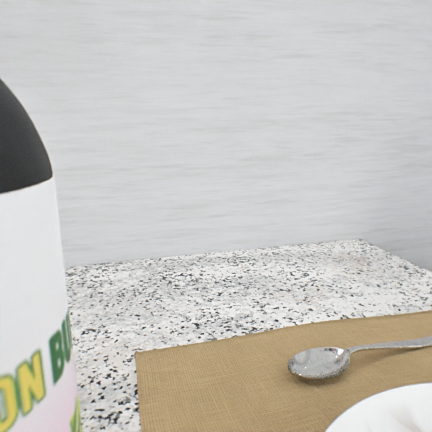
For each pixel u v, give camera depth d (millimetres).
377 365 287
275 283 440
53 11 448
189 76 496
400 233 619
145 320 364
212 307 387
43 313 56
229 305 390
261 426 232
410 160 595
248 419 238
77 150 485
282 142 543
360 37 536
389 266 483
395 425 214
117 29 467
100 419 244
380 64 551
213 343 318
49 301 58
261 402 252
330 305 386
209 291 424
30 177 53
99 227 511
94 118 482
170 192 522
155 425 233
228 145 527
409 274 457
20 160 51
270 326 349
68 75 465
